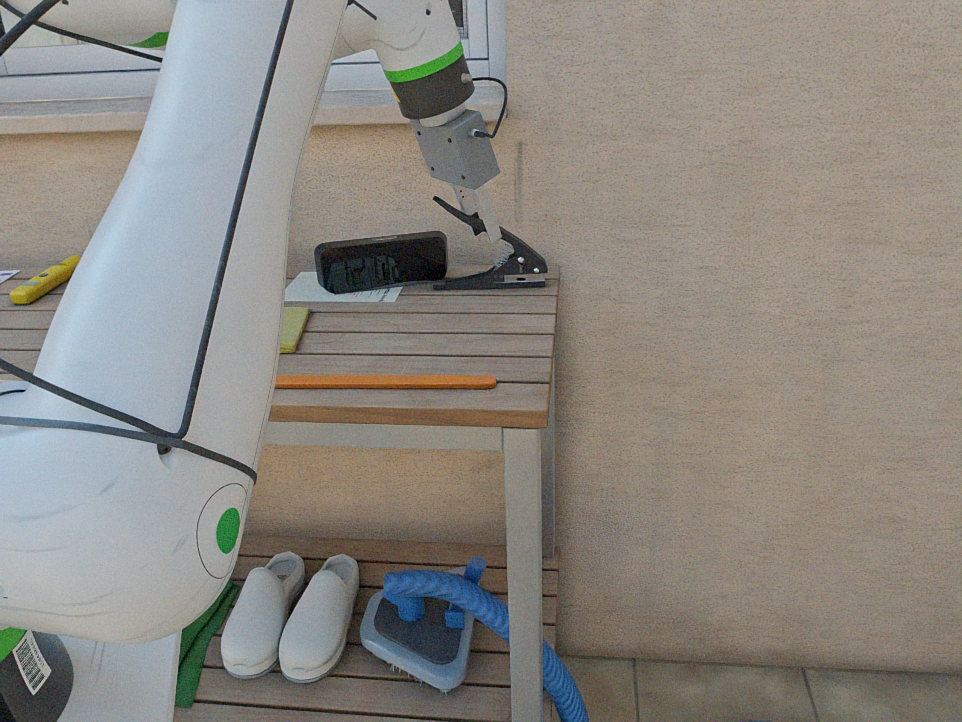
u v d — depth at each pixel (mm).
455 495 1552
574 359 1402
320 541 1579
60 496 377
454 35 996
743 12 1141
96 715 548
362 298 1198
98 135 1328
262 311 451
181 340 410
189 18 492
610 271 1327
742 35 1154
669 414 1426
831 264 1279
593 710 1561
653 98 1205
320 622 1289
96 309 411
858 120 1184
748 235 1275
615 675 1636
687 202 1265
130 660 592
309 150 1299
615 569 1583
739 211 1261
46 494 378
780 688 1587
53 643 570
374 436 930
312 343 1060
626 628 1644
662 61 1181
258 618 1300
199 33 484
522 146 1257
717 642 1632
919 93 1158
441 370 974
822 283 1294
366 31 969
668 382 1400
